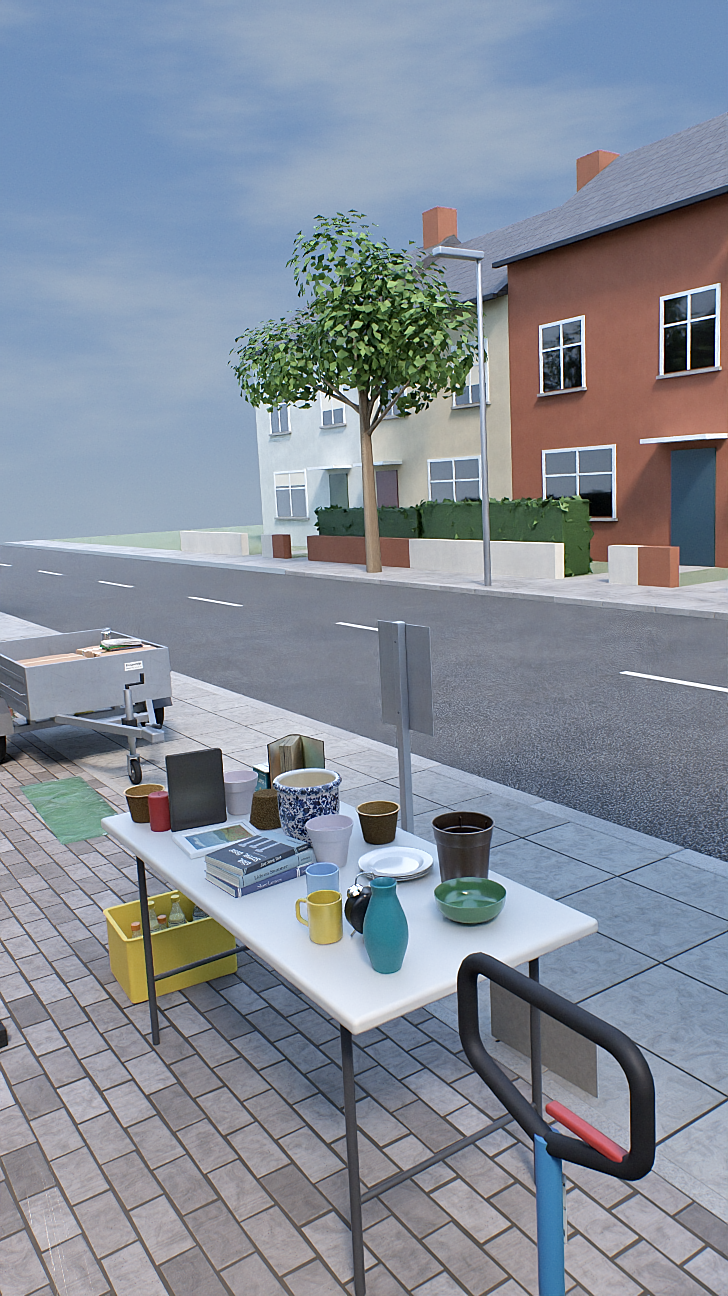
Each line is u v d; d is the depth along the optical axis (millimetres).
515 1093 1157
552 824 4843
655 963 3434
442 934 2158
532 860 4405
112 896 4238
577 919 2199
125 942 3304
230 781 3084
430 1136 2587
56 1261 2233
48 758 6554
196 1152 2571
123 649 6454
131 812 2986
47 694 5979
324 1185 2429
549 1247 1122
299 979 2002
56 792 5773
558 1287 1131
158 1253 2239
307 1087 2825
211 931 3444
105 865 4599
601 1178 2407
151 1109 2759
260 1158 2536
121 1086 2875
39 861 4689
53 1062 3015
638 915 3809
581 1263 2154
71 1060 3021
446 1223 2287
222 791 2939
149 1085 2870
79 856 4730
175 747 6671
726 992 3226
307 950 2114
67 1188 2464
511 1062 2893
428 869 2465
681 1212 2288
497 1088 1167
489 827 2437
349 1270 2164
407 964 2031
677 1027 3037
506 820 4931
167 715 7646
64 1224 2344
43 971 3596
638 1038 2988
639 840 4578
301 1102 2758
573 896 4008
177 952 3386
